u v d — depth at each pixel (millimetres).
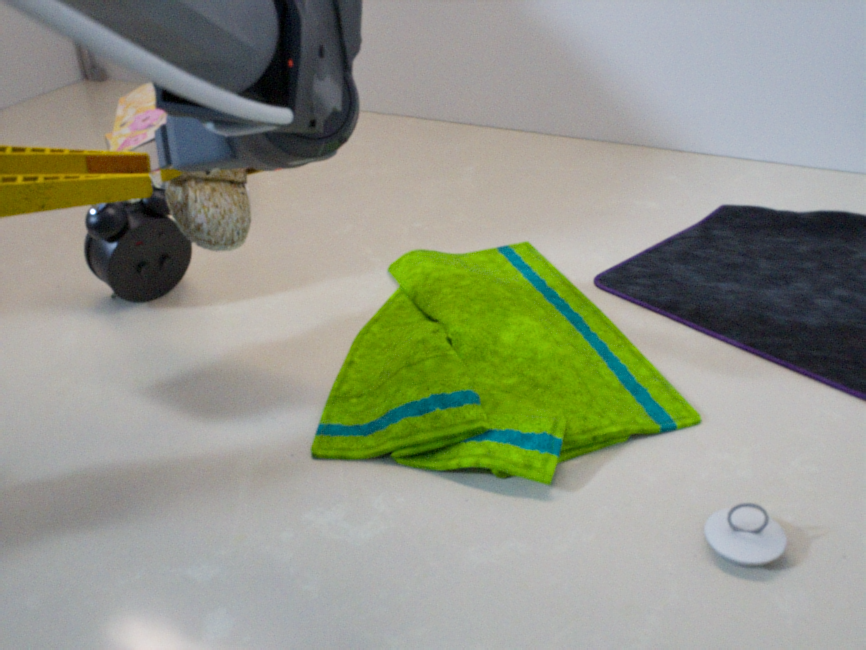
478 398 676
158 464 671
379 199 1073
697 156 1143
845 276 859
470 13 1208
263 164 536
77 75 1567
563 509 611
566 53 1171
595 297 852
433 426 656
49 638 537
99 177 660
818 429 671
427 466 648
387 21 1271
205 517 620
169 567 582
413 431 658
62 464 676
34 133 1340
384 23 1274
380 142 1239
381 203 1062
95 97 1484
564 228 982
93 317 863
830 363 738
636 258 910
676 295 843
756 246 920
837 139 1066
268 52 372
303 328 828
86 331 841
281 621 540
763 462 642
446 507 618
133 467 669
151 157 997
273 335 820
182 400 740
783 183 1058
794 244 920
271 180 1139
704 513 601
